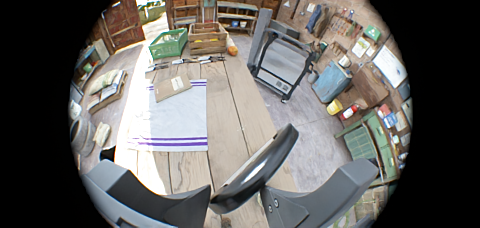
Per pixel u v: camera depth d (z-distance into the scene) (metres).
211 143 0.414
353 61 1.216
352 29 0.947
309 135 1.427
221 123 0.467
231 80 0.619
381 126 0.675
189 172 0.341
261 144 0.444
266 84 1.639
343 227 0.632
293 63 1.169
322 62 1.920
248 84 0.623
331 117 1.727
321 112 1.737
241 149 0.421
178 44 0.629
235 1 2.286
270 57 1.298
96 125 0.858
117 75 1.199
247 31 3.328
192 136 0.413
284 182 0.368
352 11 0.764
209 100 0.521
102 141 0.740
